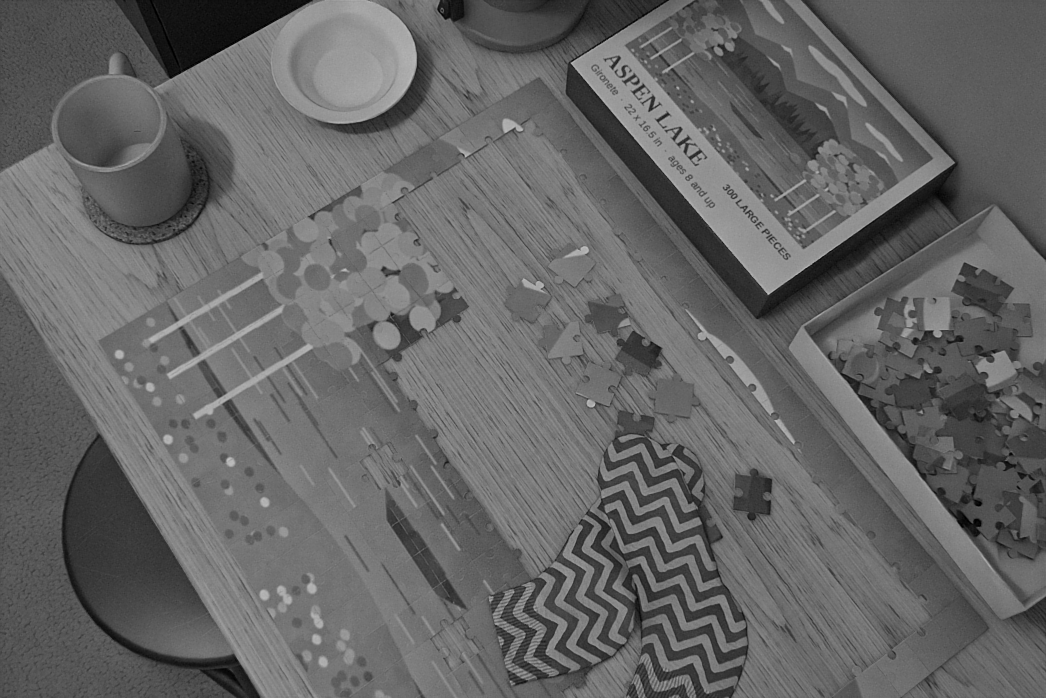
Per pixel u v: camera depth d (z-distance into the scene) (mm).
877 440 942
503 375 983
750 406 978
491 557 930
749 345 994
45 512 1686
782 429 970
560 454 961
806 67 1036
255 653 904
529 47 1078
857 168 1004
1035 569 937
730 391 982
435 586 922
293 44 1054
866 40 1040
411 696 894
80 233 1017
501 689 897
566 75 1080
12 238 1014
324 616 912
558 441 965
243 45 1082
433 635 909
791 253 976
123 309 995
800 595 928
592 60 1034
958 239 1024
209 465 950
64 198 1027
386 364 984
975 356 985
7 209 1023
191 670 1619
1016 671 913
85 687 1609
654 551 932
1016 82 917
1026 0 865
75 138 972
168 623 1197
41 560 1664
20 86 1912
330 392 972
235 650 905
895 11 988
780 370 989
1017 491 944
